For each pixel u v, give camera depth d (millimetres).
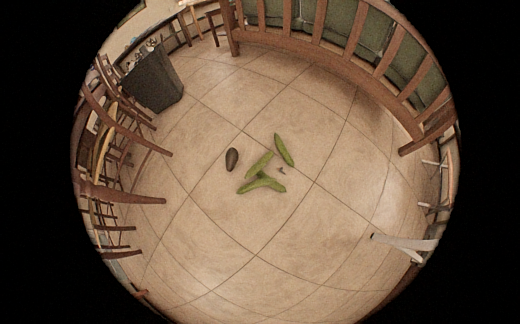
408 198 421
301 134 618
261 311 260
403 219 376
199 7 838
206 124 667
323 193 516
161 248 408
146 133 694
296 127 633
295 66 829
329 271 363
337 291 281
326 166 557
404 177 482
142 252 356
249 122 656
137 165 603
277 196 524
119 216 434
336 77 786
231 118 670
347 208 480
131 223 437
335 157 570
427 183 396
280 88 735
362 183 513
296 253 426
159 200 466
